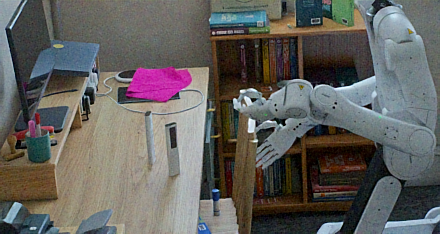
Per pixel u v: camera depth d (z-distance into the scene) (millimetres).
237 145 3841
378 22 3219
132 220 3221
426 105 3088
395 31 3116
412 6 4640
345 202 4680
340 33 4375
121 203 3328
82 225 3003
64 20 4670
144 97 4109
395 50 3091
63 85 3954
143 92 4157
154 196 3359
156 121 3910
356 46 4678
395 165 3424
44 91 3909
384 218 3531
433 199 4816
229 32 4378
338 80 4563
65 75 4051
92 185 3455
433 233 3696
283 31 4393
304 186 4651
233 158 4738
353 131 3114
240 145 3835
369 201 3505
